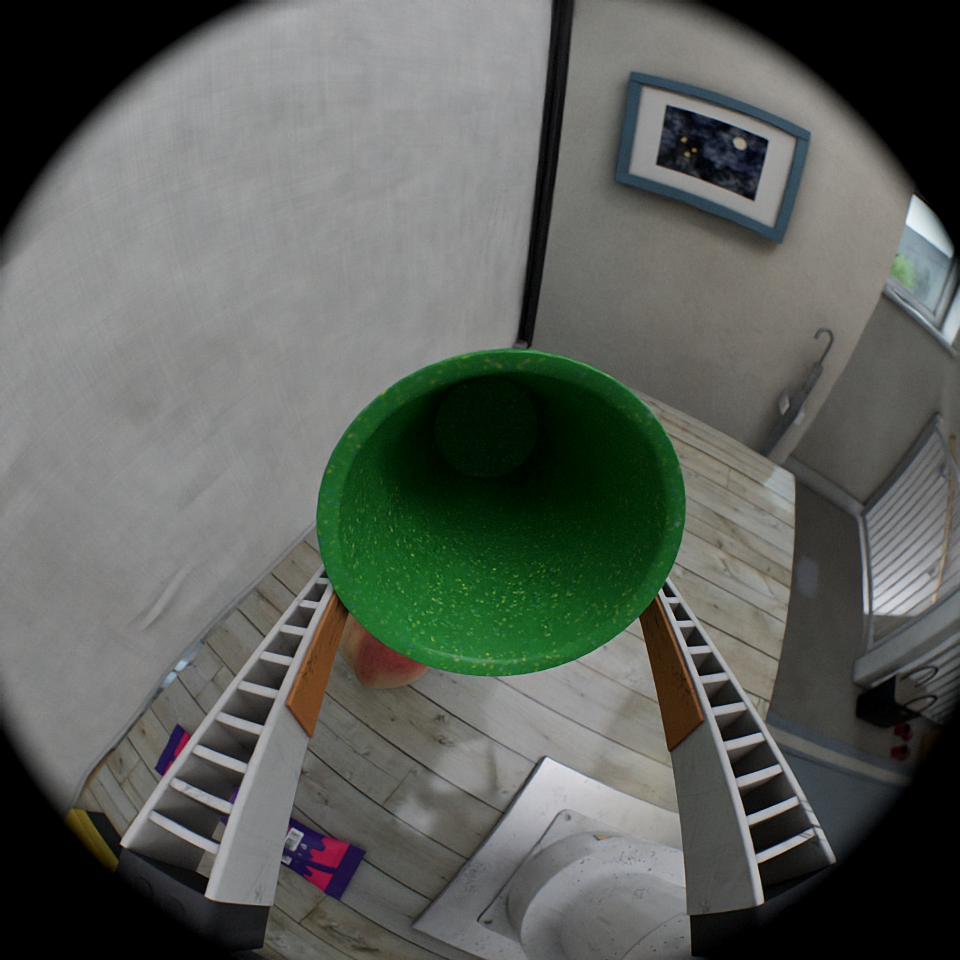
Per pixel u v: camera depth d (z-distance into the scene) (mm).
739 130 333
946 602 565
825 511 1484
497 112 310
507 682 322
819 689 937
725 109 318
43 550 145
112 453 181
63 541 160
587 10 288
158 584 251
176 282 171
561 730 294
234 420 264
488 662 103
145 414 194
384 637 96
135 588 229
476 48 221
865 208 283
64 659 166
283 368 285
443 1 151
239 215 182
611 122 454
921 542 1185
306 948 133
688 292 603
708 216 486
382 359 392
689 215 505
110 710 214
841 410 1268
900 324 842
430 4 148
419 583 116
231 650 316
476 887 192
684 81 328
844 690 910
